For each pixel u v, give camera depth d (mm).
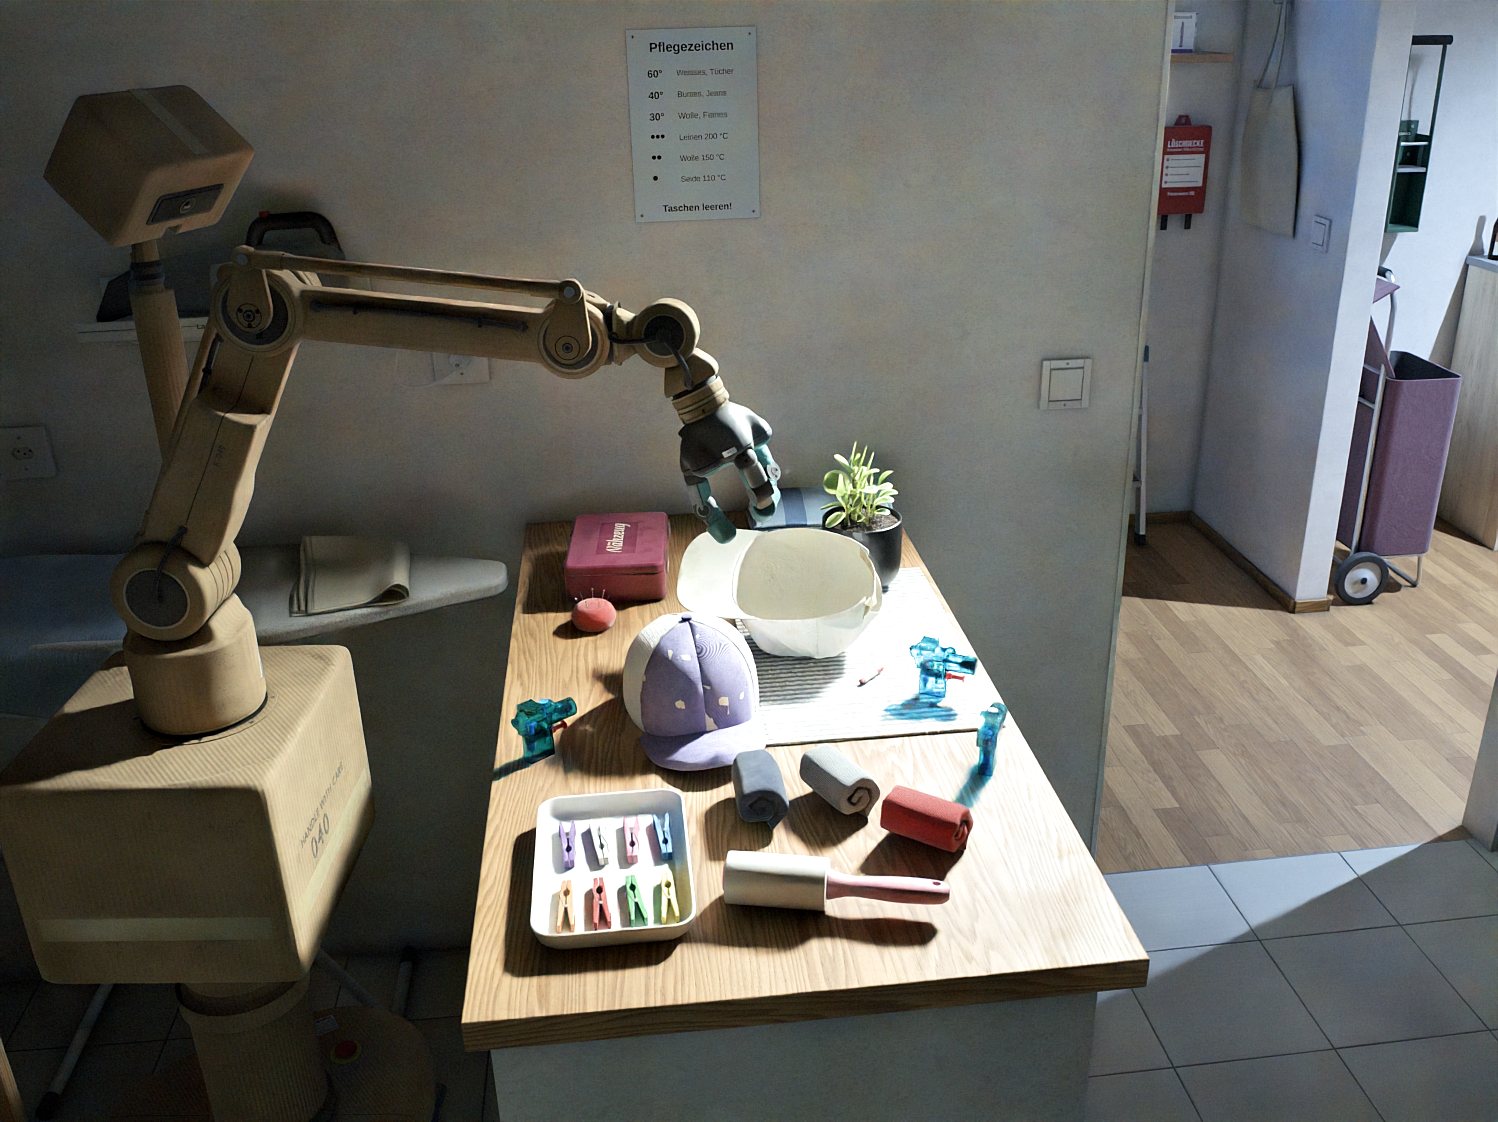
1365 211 3479
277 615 1974
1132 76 2111
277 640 1938
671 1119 1271
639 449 2269
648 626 1648
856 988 1207
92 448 2166
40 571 2143
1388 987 2455
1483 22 4059
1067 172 2161
